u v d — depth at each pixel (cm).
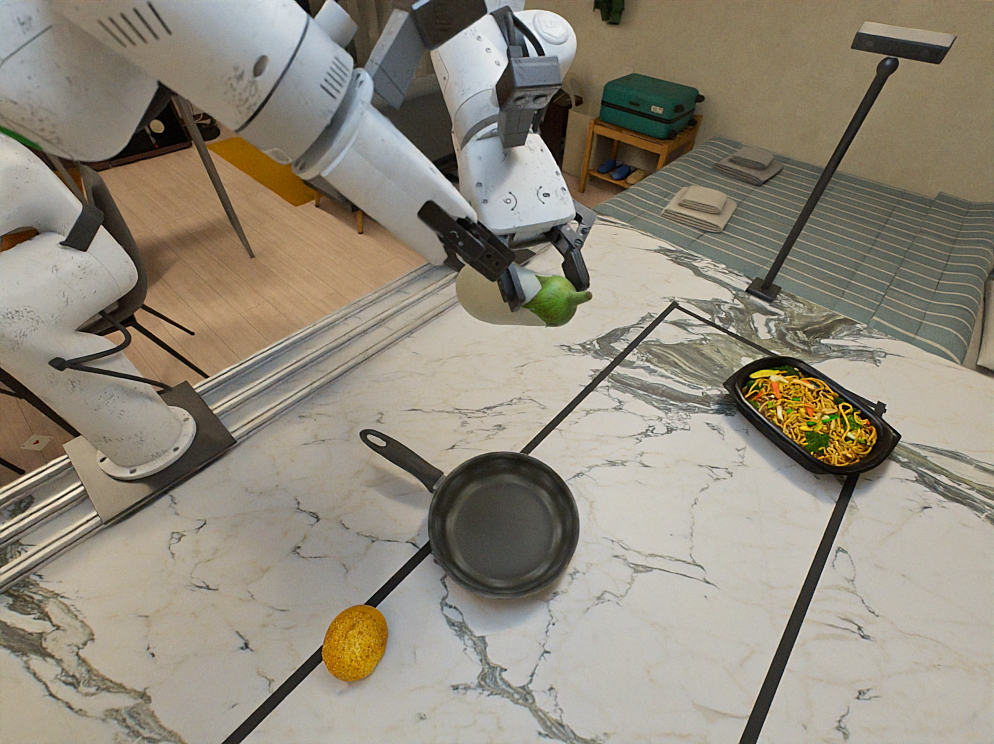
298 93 23.0
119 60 23.7
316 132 24.4
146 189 315.5
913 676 52.7
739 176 243.5
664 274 107.0
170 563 58.7
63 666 50.8
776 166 247.2
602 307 97.8
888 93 231.4
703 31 270.3
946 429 77.9
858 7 222.6
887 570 61.0
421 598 56.8
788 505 67.1
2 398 187.9
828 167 82.5
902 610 57.6
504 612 56.0
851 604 57.9
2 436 175.4
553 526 63.2
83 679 50.0
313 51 23.0
